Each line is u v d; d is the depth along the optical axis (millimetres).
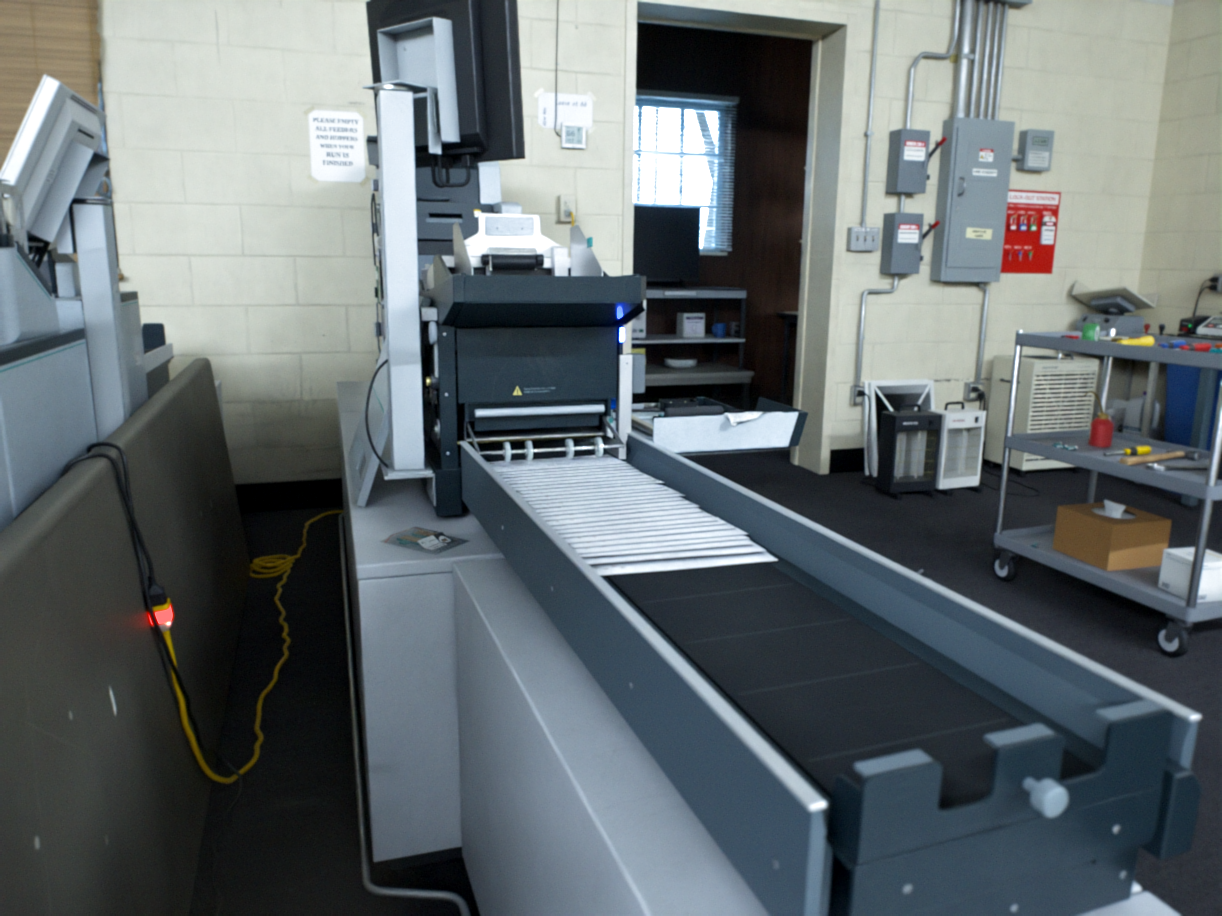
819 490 4338
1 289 1431
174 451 2019
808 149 4601
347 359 3828
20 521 1081
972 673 800
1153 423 4566
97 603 1244
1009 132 4485
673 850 733
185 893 1453
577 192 3984
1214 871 1602
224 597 2396
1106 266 4989
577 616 954
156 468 1793
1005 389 4714
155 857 1316
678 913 661
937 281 4664
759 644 855
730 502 1282
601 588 867
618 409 1725
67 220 1748
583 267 1775
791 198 6483
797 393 4824
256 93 3509
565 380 1678
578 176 3971
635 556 1091
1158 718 608
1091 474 3182
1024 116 4620
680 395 6536
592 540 1141
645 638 759
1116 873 652
